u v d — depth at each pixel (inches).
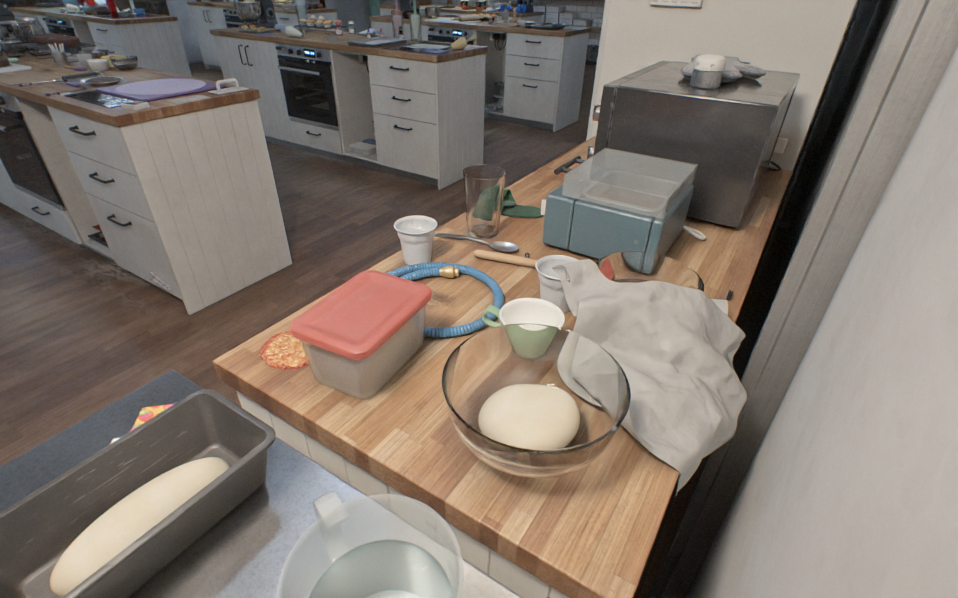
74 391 77.01
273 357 28.71
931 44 21.18
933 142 18.30
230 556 19.15
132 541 18.19
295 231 124.52
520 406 23.12
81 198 107.01
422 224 38.51
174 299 98.50
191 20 322.24
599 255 38.35
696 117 41.12
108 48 205.61
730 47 56.83
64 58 106.68
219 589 18.13
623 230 36.32
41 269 107.20
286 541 19.68
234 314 94.62
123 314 94.03
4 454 66.99
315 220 130.09
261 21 179.11
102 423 24.55
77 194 106.18
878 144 23.65
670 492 21.85
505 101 209.71
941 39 20.96
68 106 79.77
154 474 21.47
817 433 18.96
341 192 146.47
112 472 20.07
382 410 25.58
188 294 92.35
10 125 99.27
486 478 22.27
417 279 36.38
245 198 95.95
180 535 18.56
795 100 55.83
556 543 19.80
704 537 41.42
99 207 93.77
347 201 140.94
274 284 103.73
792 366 30.79
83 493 19.34
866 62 73.74
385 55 136.82
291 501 21.16
